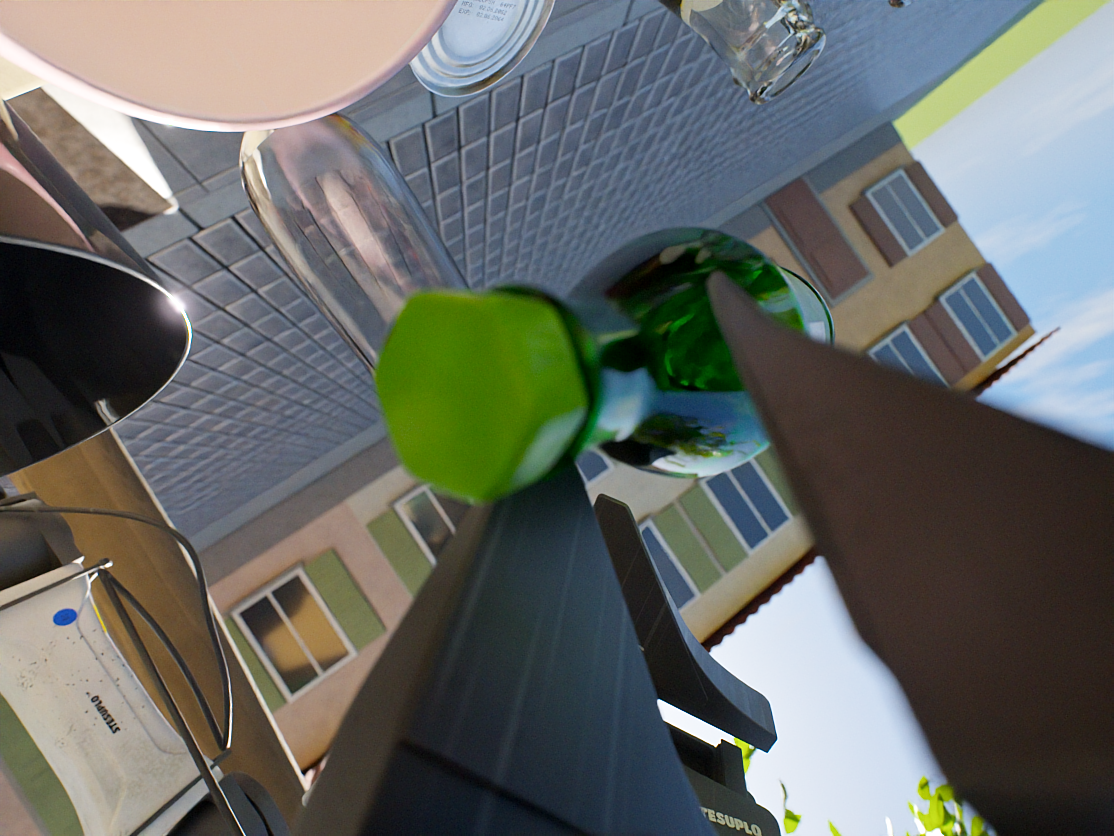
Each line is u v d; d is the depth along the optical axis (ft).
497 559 0.265
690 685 0.621
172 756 1.086
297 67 0.545
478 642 0.233
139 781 1.028
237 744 3.060
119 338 0.562
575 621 0.288
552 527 0.310
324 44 0.553
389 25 0.546
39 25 0.383
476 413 0.176
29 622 1.041
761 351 0.194
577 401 0.189
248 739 3.109
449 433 0.186
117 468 3.320
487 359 0.169
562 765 0.237
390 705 0.208
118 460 3.361
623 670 0.300
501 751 0.217
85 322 0.563
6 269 0.556
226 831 1.076
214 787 0.897
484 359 0.170
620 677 0.295
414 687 0.205
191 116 0.469
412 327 0.188
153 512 3.376
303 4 0.554
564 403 0.181
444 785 0.196
